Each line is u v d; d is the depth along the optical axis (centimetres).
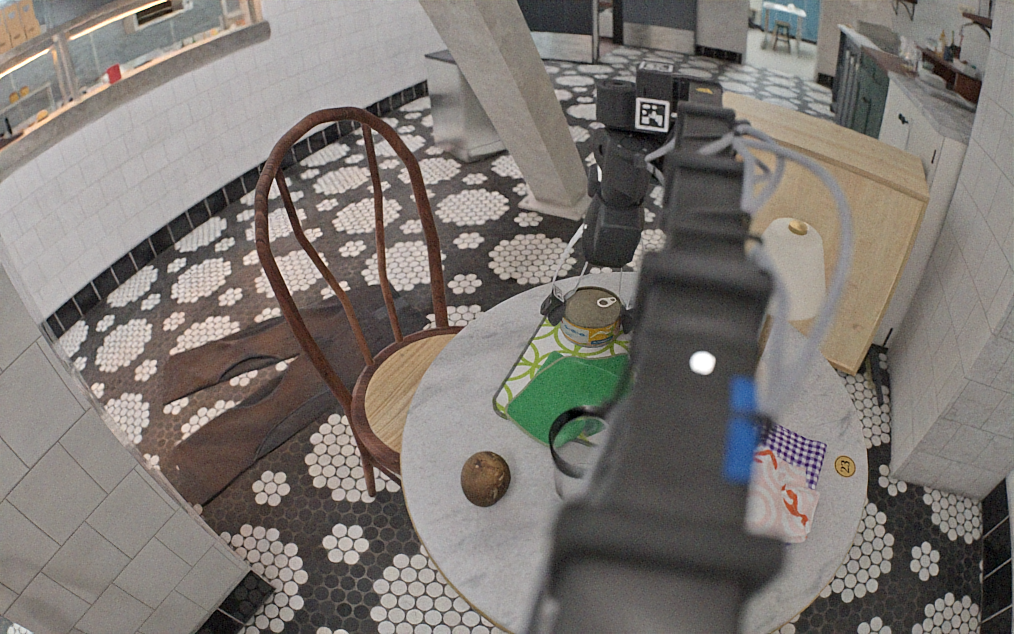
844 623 83.3
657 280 18.5
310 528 121.3
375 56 357.0
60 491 51.3
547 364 63.6
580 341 67.0
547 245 223.1
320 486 132.7
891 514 104.2
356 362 171.6
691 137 30.4
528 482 52.3
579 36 476.7
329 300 199.5
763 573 8.8
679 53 554.4
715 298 17.4
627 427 13.4
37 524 46.2
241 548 114.0
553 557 11.0
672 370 14.9
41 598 44.3
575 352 67.0
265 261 77.7
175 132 231.9
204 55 228.4
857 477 46.2
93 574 56.2
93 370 170.6
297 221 83.1
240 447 141.8
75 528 53.6
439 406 61.4
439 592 107.4
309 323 189.3
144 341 185.7
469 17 137.7
